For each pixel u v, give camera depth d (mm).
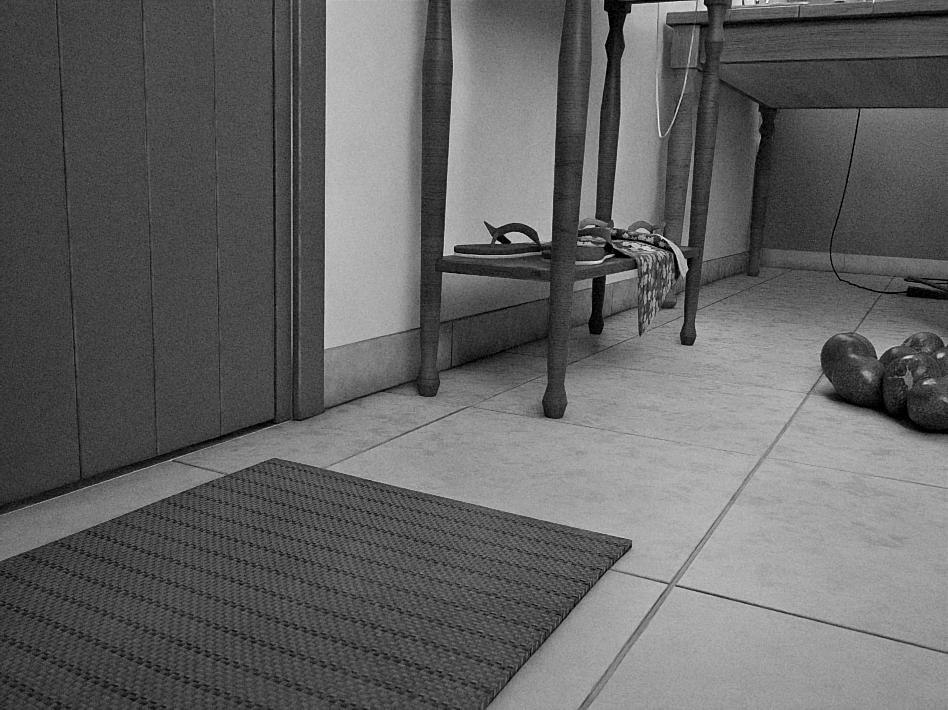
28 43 737
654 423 1167
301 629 582
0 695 496
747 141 3340
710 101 1678
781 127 3763
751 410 1261
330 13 1079
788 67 2231
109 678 517
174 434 939
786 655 589
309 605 615
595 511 838
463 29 1366
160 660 538
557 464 977
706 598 667
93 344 833
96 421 848
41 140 759
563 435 1093
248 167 987
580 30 1067
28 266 764
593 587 678
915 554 767
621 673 558
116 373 862
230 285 986
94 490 840
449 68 1172
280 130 1025
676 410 1242
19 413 774
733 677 559
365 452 992
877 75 2307
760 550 762
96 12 791
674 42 2210
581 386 1369
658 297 1503
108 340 848
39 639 557
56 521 762
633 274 2293
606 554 723
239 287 999
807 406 1299
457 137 1392
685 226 2694
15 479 779
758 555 751
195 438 968
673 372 1505
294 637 572
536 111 1640
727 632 617
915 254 3597
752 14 2099
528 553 718
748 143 3361
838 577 714
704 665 572
